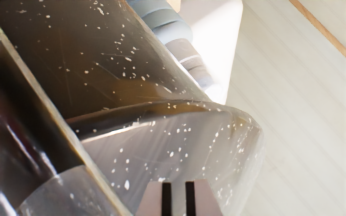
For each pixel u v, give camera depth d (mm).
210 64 845
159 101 188
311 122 2063
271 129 2044
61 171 63
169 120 180
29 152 64
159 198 133
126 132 165
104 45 207
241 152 236
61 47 190
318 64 2189
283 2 2332
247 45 2221
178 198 197
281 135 2033
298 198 1915
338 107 2097
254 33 2250
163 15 540
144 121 171
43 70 177
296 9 2316
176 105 187
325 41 2243
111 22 227
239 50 2208
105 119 165
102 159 160
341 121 2068
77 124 159
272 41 2234
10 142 64
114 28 224
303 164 1979
